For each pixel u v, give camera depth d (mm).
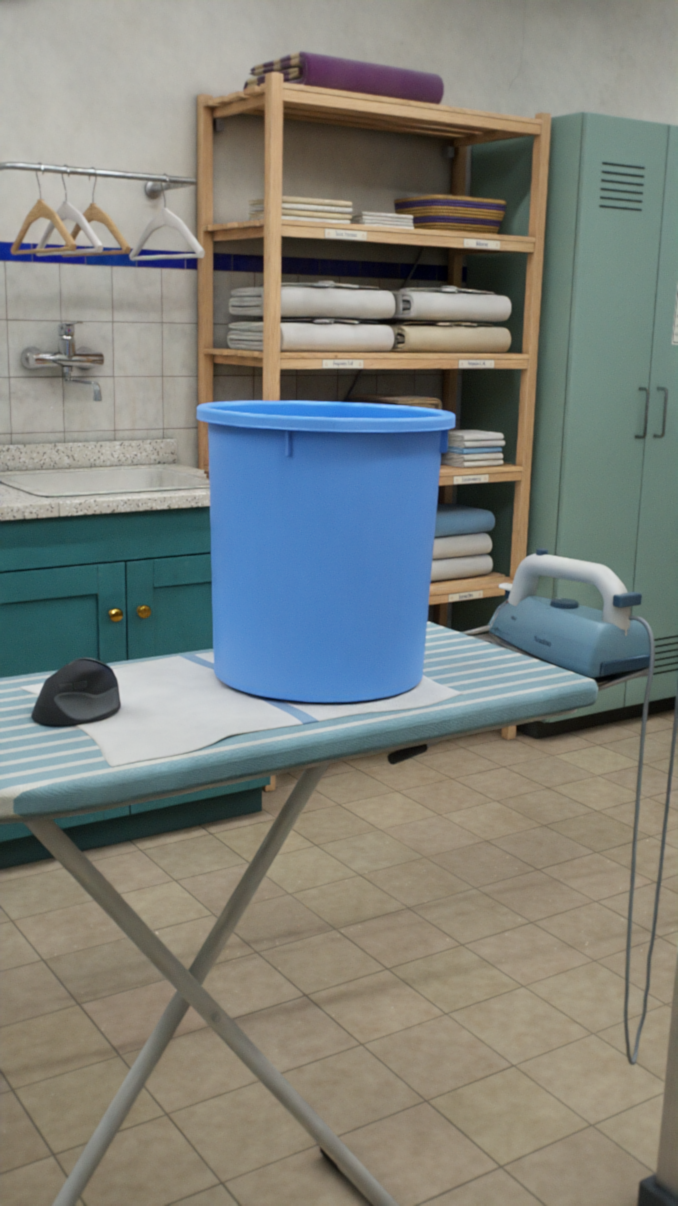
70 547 2860
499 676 1567
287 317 3616
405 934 2711
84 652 2941
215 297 3567
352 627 1406
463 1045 2298
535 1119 2088
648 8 4238
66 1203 1524
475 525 3839
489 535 4081
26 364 3292
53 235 3274
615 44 4190
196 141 3441
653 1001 2464
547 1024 2374
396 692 1461
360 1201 1885
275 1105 2110
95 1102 2107
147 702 1426
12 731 1320
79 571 2884
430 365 3524
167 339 3512
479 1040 2315
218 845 3146
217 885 2926
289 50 3538
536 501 3870
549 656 1673
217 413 1385
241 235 3350
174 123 3395
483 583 3821
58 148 3235
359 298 3404
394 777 3644
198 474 3346
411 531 1419
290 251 3671
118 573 2940
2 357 3265
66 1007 2395
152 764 1232
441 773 3688
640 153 3658
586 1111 2113
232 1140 2018
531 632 1716
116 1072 2193
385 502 1383
